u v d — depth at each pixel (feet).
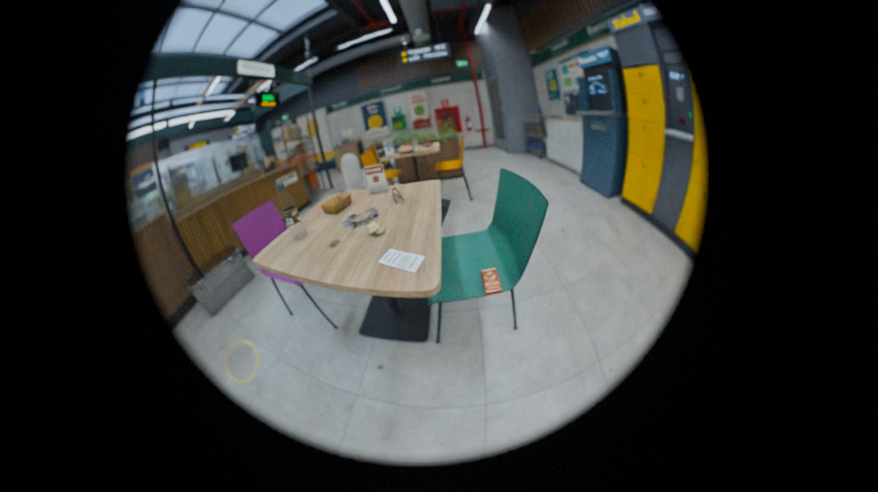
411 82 16.445
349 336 2.342
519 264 1.739
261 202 6.569
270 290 3.326
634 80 1.928
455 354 1.844
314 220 2.348
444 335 2.264
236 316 1.984
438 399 1.063
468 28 13.835
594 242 2.914
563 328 1.520
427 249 1.442
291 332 2.176
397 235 1.728
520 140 12.943
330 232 1.958
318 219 2.366
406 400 1.083
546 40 7.551
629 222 2.634
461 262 2.338
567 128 7.017
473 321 2.419
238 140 10.482
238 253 3.436
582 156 5.701
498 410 0.625
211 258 2.809
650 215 1.984
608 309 1.221
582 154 5.682
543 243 3.767
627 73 2.117
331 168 20.307
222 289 2.356
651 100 1.481
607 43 3.117
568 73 6.903
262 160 13.248
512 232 2.154
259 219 2.756
